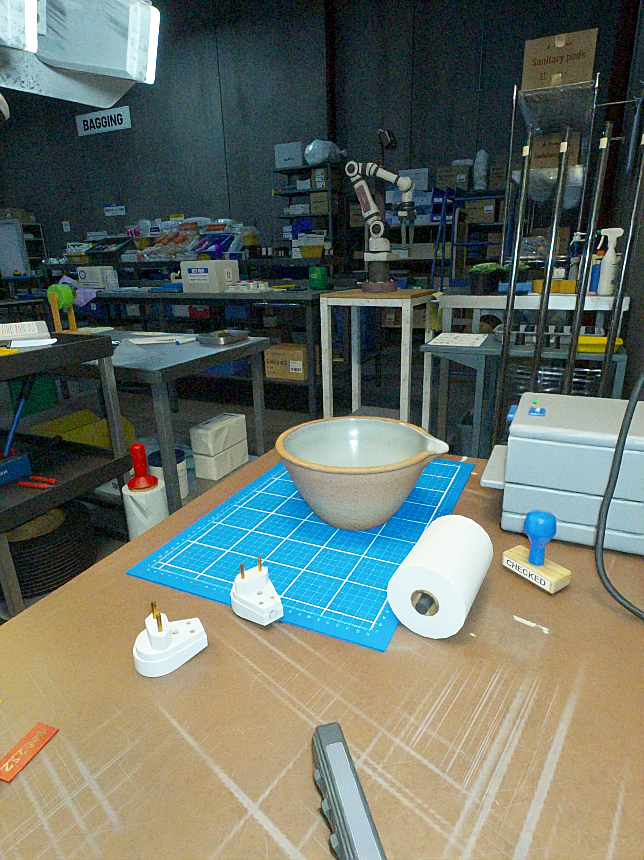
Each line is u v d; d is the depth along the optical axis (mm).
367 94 7017
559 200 1478
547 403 654
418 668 425
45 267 7060
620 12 3436
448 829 306
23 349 1369
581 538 585
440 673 420
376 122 7077
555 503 585
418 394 4091
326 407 2667
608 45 5805
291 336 4464
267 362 3428
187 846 301
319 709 389
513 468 594
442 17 6386
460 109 6607
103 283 4070
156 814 319
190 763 350
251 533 636
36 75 195
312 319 3077
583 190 2897
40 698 406
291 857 294
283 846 299
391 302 2333
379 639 455
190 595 526
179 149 8476
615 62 3517
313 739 322
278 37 7279
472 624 474
